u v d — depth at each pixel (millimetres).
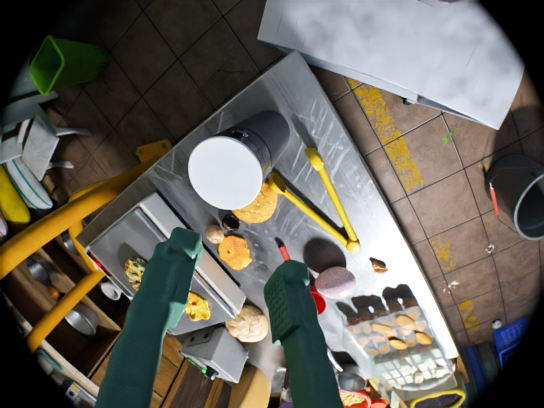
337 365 579
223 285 507
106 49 1193
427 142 1111
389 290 487
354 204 421
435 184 1188
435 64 435
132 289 523
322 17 440
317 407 92
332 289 439
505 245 1244
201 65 1154
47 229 745
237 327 558
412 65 445
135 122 1351
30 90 1210
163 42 1134
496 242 1249
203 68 1159
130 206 521
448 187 1180
